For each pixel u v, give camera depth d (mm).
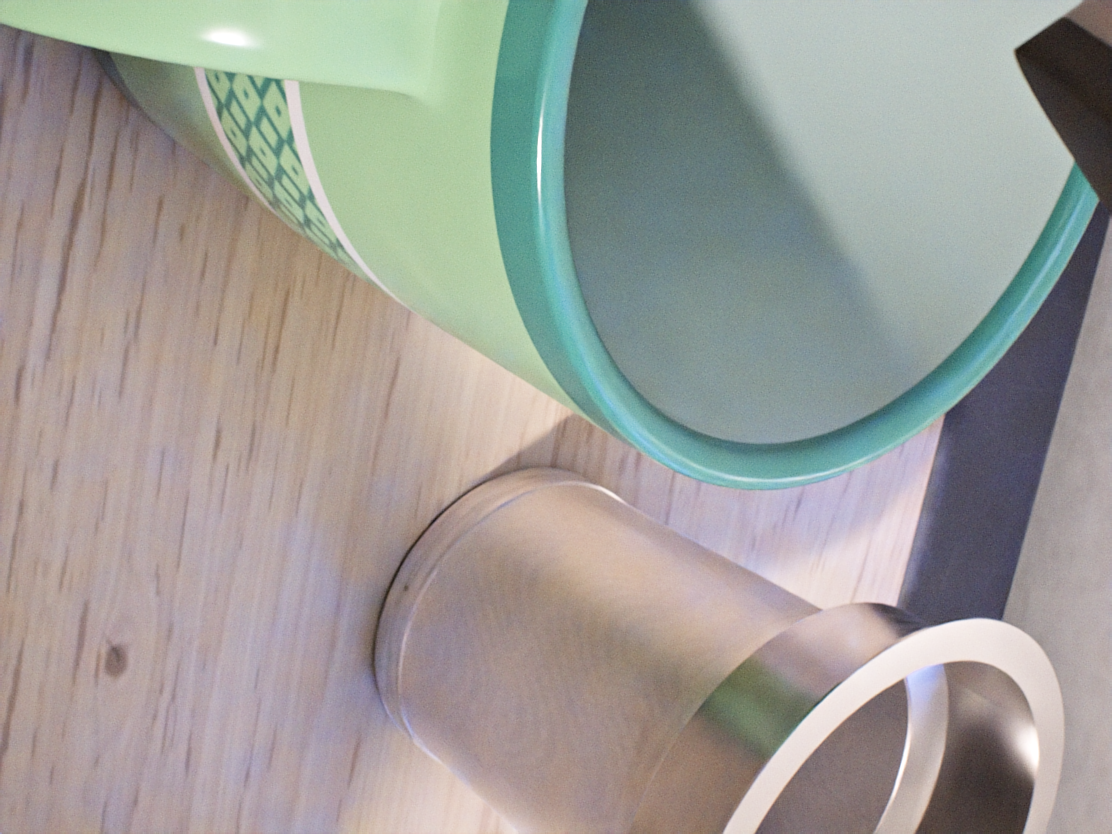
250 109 214
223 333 291
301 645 321
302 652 322
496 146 175
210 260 285
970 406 417
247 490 304
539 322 182
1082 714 452
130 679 302
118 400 283
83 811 304
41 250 268
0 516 277
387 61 176
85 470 284
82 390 279
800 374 224
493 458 334
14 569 282
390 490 322
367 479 318
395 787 346
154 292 281
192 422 293
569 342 180
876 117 244
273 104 209
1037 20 228
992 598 448
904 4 242
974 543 436
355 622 327
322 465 311
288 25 172
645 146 264
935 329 225
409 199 191
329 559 319
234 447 299
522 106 170
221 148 232
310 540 315
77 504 285
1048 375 432
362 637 329
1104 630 446
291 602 317
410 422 320
